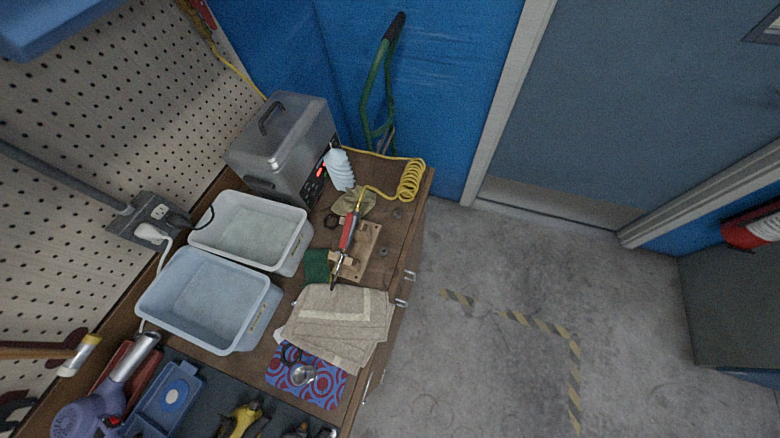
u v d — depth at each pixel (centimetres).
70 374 49.6
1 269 41.6
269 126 63.8
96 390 53.0
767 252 111.6
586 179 135.1
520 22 79.8
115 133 50.7
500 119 111.0
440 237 168.2
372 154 87.3
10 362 45.2
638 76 89.4
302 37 96.6
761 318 107.8
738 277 119.7
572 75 95.9
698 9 71.7
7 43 29.3
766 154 93.5
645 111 98.1
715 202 110.8
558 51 91.0
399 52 102.3
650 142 107.5
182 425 54.5
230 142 75.8
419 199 78.3
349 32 102.1
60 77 42.3
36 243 44.5
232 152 60.6
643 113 99.0
